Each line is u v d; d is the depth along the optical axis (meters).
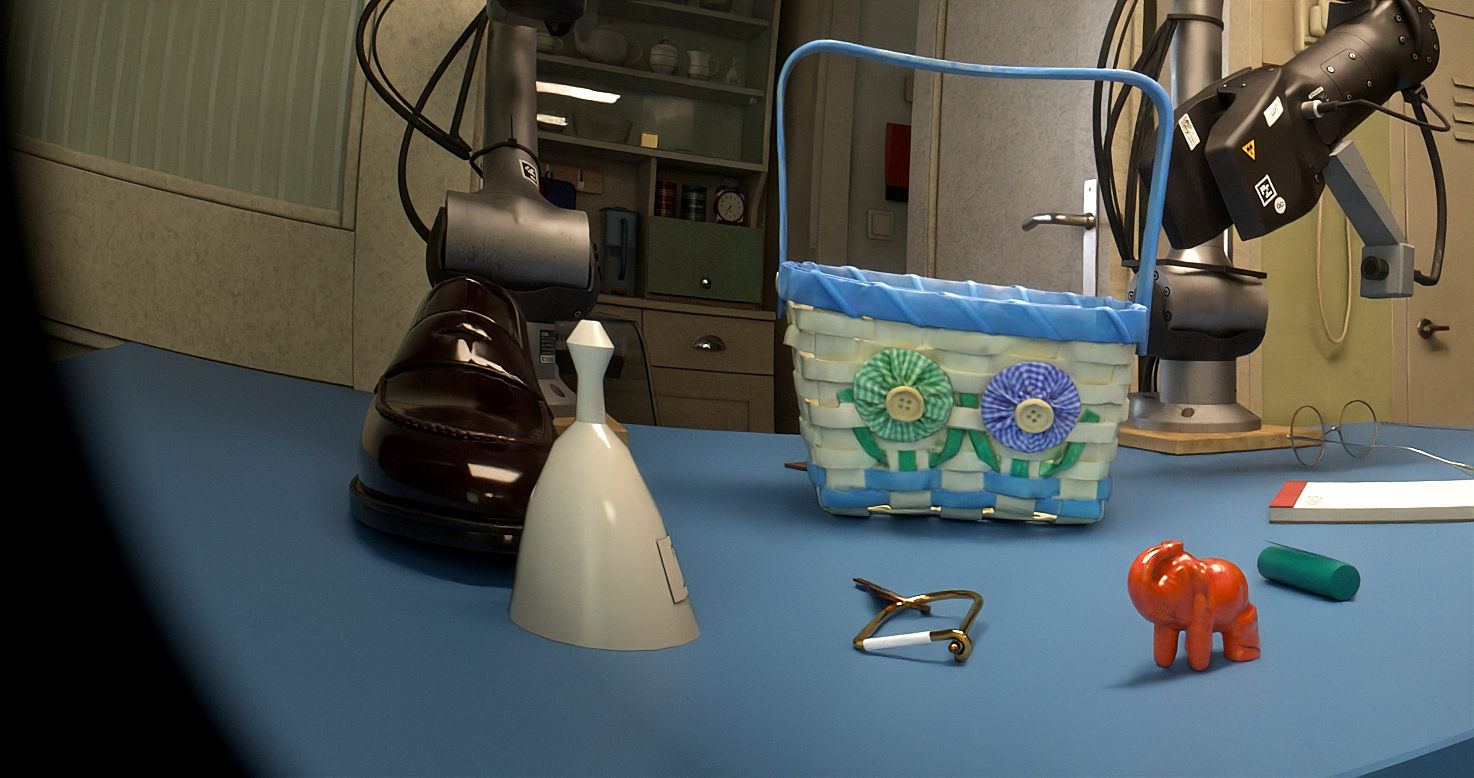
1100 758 0.234
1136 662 0.319
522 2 0.638
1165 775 0.226
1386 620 0.377
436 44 0.889
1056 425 0.530
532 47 0.801
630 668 0.239
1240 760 0.238
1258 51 1.664
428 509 0.277
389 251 0.817
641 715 0.209
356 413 0.512
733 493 0.538
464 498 0.281
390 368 0.349
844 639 0.309
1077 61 1.829
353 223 0.797
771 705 0.238
